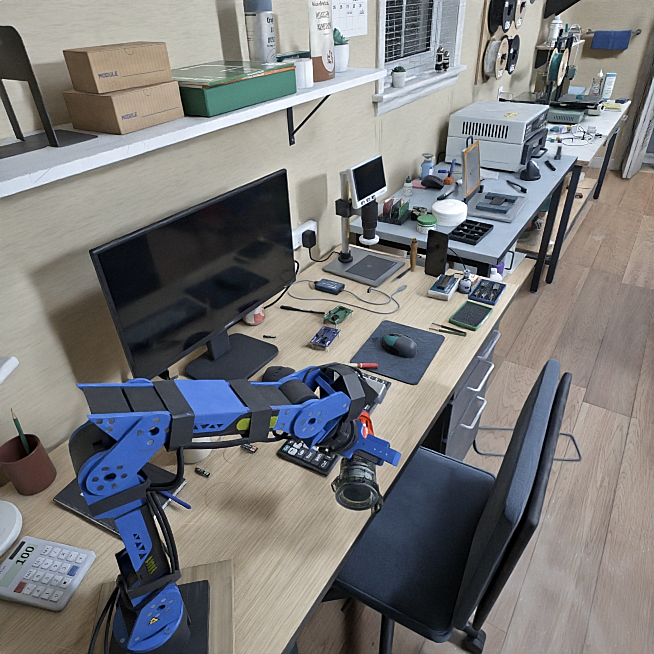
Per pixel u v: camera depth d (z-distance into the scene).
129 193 1.073
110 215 1.050
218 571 0.815
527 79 3.505
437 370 1.237
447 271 1.659
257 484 0.971
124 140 0.789
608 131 2.997
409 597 1.049
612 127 3.072
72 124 0.869
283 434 0.661
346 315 1.419
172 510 0.929
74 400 1.110
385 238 1.811
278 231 1.252
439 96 2.308
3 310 0.921
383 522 1.196
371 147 1.908
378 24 1.682
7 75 0.742
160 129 0.845
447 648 1.376
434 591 1.059
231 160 1.301
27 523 0.918
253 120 1.327
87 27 0.900
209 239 1.065
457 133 2.336
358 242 1.916
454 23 2.228
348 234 1.663
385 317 1.443
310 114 1.398
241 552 0.854
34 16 0.824
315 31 1.150
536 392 0.955
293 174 1.544
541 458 0.845
